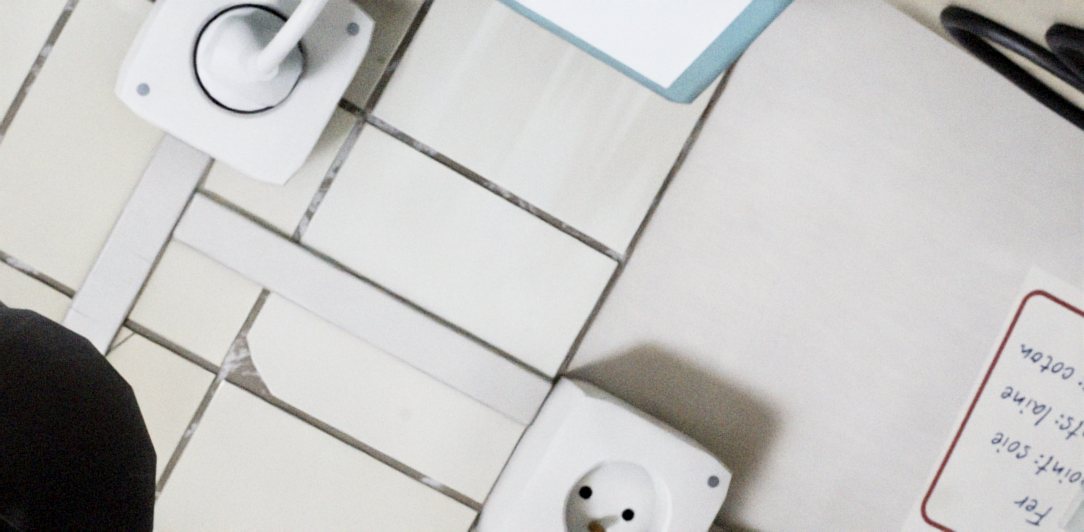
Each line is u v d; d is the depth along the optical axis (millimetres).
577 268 888
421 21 863
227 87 813
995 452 943
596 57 790
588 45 783
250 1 815
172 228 849
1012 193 931
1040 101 885
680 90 789
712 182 902
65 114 838
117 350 853
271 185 858
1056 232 937
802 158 909
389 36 860
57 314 846
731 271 908
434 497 887
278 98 792
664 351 907
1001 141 927
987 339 937
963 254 929
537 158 879
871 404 929
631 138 886
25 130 835
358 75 859
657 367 907
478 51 868
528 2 773
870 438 931
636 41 776
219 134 818
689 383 911
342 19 822
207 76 812
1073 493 954
